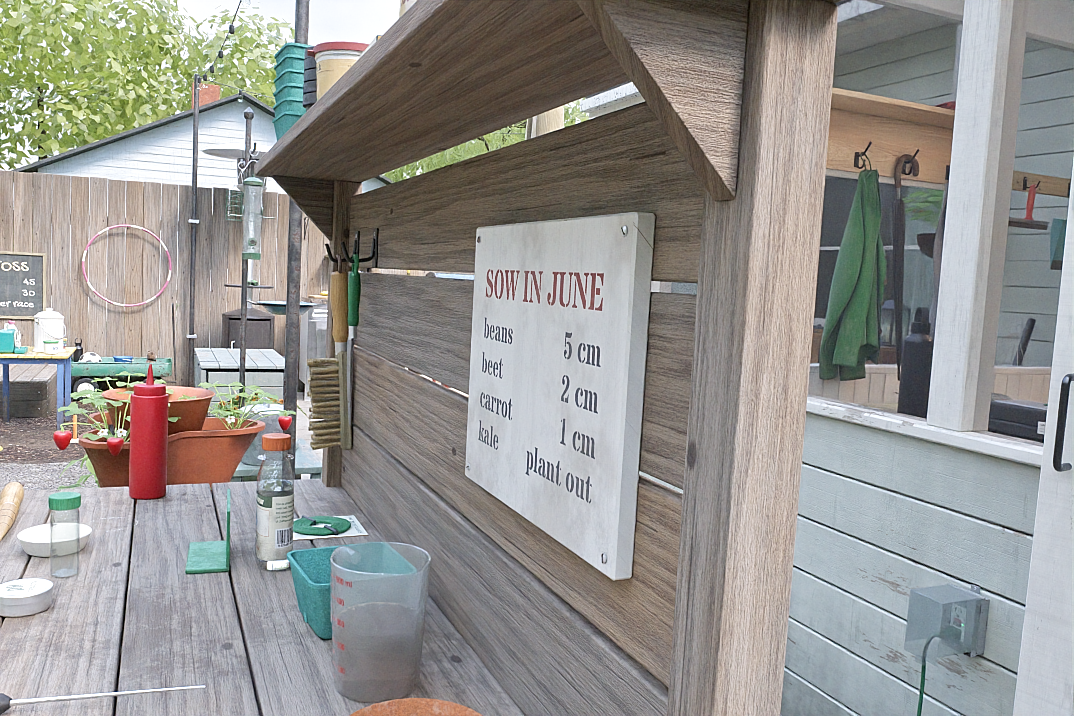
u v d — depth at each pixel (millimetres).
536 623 712
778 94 418
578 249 614
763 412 434
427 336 1012
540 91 670
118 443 1515
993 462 1734
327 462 1469
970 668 1775
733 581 438
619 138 593
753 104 419
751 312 425
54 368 6813
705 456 452
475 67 603
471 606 859
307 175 1379
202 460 1767
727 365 436
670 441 529
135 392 1323
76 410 1577
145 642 837
